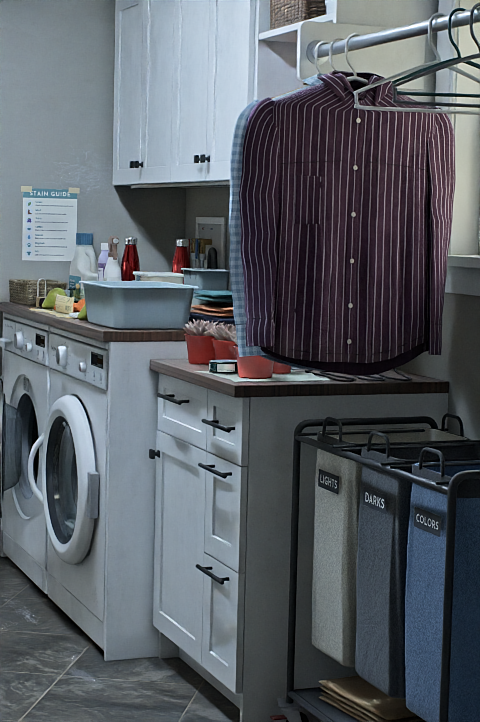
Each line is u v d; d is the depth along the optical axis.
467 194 4.028
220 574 3.990
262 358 3.953
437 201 3.795
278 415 3.866
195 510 4.192
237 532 3.870
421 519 3.262
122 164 5.721
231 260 3.741
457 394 3.999
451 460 3.409
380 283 3.768
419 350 3.855
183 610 4.297
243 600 3.881
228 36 4.659
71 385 4.834
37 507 5.282
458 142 4.002
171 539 4.390
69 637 4.746
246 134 3.639
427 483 3.169
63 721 3.955
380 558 3.457
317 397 3.902
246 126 3.704
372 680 3.514
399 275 3.792
